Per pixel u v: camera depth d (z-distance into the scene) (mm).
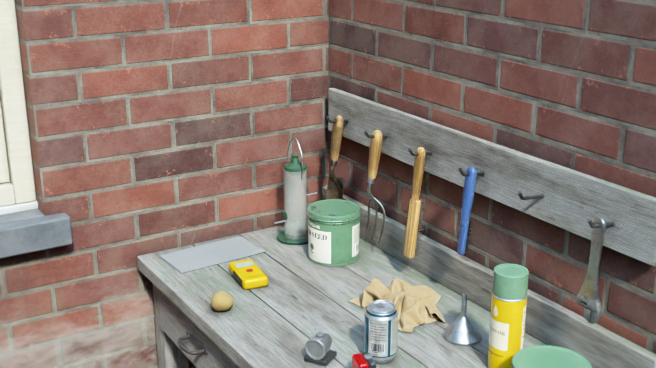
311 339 1741
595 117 1653
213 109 2284
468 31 1917
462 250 1937
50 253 2154
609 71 1607
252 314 1961
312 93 2431
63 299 2204
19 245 2061
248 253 2282
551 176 1743
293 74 2383
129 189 2219
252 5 2263
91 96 2103
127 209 2231
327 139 2499
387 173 2276
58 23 2016
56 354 2234
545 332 1827
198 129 2276
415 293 2034
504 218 1919
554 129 1748
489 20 1855
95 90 2104
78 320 2241
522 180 1816
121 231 2238
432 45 2031
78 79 2076
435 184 2110
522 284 1658
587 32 1635
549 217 1767
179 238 2332
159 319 2293
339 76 2395
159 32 2150
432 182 2118
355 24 2287
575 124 1698
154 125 2209
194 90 2241
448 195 2074
